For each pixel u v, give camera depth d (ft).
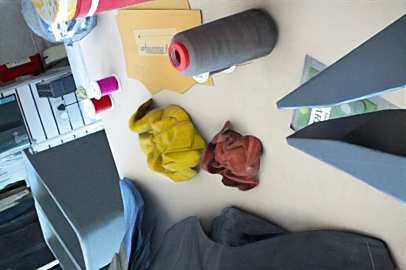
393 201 1.316
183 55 1.287
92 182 4.882
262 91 1.628
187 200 2.429
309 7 1.315
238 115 1.795
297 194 1.675
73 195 4.702
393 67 0.201
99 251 4.618
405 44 0.190
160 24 1.994
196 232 2.061
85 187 4.812
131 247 2.597
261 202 1.882
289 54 1.454
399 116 0.271
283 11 1.404
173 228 2.326
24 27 12.012
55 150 5.280
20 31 11.959
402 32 0.189
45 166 5.025
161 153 2.205
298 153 1.591
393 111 0.282
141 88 2.391
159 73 2.159
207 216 2.312
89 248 4.390
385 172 0.230
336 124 0.291
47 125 10.010
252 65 1.620
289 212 1.753
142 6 2.073
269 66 1.551
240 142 1.758
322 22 1.297
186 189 2.391
